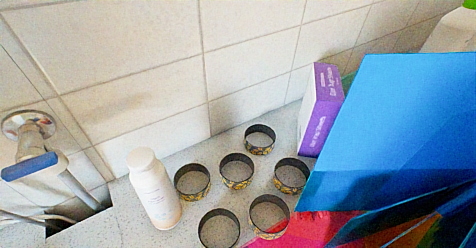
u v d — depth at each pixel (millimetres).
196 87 402
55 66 273
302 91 586
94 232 377
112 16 271
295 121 547
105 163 404
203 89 414
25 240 370
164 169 302
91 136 357
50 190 381
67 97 302
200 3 314
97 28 271
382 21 572
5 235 376
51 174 313
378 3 517
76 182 356
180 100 402
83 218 475
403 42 703
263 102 530
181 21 316
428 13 667
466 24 483
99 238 371
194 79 389
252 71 448
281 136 516
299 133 490
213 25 344
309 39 475
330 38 508
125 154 415
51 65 271
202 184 436
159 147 449
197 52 360
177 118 425
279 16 397
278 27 412
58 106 304
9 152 310
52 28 250
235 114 505
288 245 365
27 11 232
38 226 384
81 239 370
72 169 377
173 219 365
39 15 238
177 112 416
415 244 369
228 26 359
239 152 486
